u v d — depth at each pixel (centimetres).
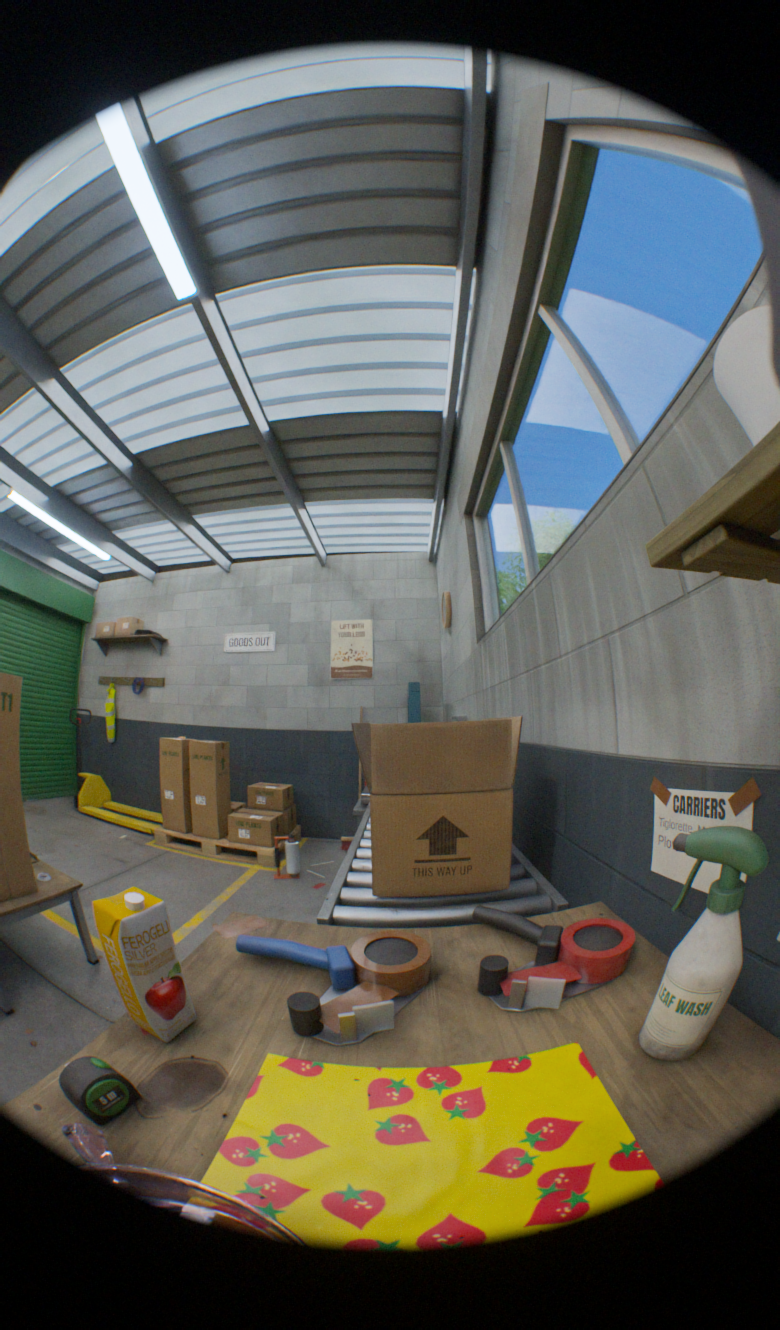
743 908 17.6
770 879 15.6
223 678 357.4
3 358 68.9
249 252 79.2
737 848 15.6
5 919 43.1
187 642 368.4
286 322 121.6
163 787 259.4
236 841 248.4
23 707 259.1
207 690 355.3
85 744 346.9
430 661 351.4
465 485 184.6
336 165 39.2
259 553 384.4
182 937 119.5
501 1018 24.7
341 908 57.9
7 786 68.6
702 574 32.5
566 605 75.8
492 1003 28.0
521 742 109.1
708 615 32.0
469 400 150.1
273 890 195.3
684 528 14.8
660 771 40.6
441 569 327.4
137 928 20.4
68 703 336.8
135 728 349.3
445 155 34.1
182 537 334.5
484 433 132.3
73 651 352.8
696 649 34.6
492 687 149.2
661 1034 11.3
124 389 141.7
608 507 53.5
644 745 45.5
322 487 274.7
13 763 73.7
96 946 85.4
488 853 64.4
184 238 57.0
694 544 14.5
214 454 220.0
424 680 347.7
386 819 67.2
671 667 39.9
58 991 44.9
